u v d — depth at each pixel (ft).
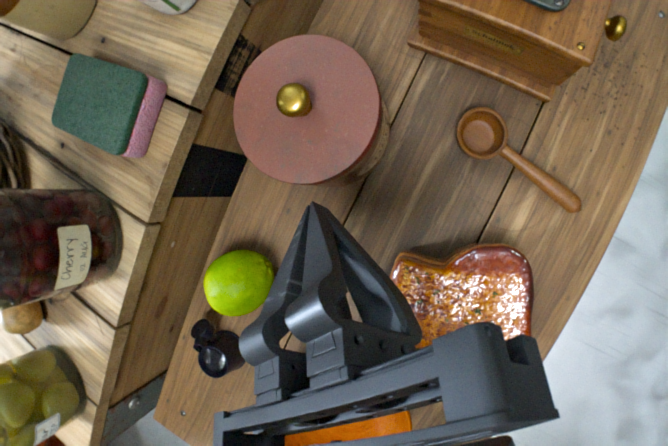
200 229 1.267
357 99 0.756
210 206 1.261
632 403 1.273
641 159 0.902
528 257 0.997
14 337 1.126
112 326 1.004
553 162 0.963
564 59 0.722
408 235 1.065
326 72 0.765
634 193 1.229
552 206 0.972
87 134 0.842
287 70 0.782
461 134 0.985
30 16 0.781
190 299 1.437
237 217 1.172
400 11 1.018
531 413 0.262
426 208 1.049
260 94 0.799
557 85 0.901
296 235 0.583
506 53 0.839
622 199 0.925
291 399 0.433
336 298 0.413
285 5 1.055
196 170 1.077
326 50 0.761
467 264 0.891
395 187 1.063
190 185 1.084
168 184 0.953
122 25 0.919
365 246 1.093
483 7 0.678
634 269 1.248
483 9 0.678
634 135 0.902
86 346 1.031
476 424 0.241
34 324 0.993
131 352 1.159
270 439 0.559
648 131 0.890
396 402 0.402
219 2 0.851
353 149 0.765
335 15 1.059
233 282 0.993
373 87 0.747
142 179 0.932
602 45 0.899
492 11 0.674
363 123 0.757
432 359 0.297
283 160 0.798
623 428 1.286
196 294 1.227
